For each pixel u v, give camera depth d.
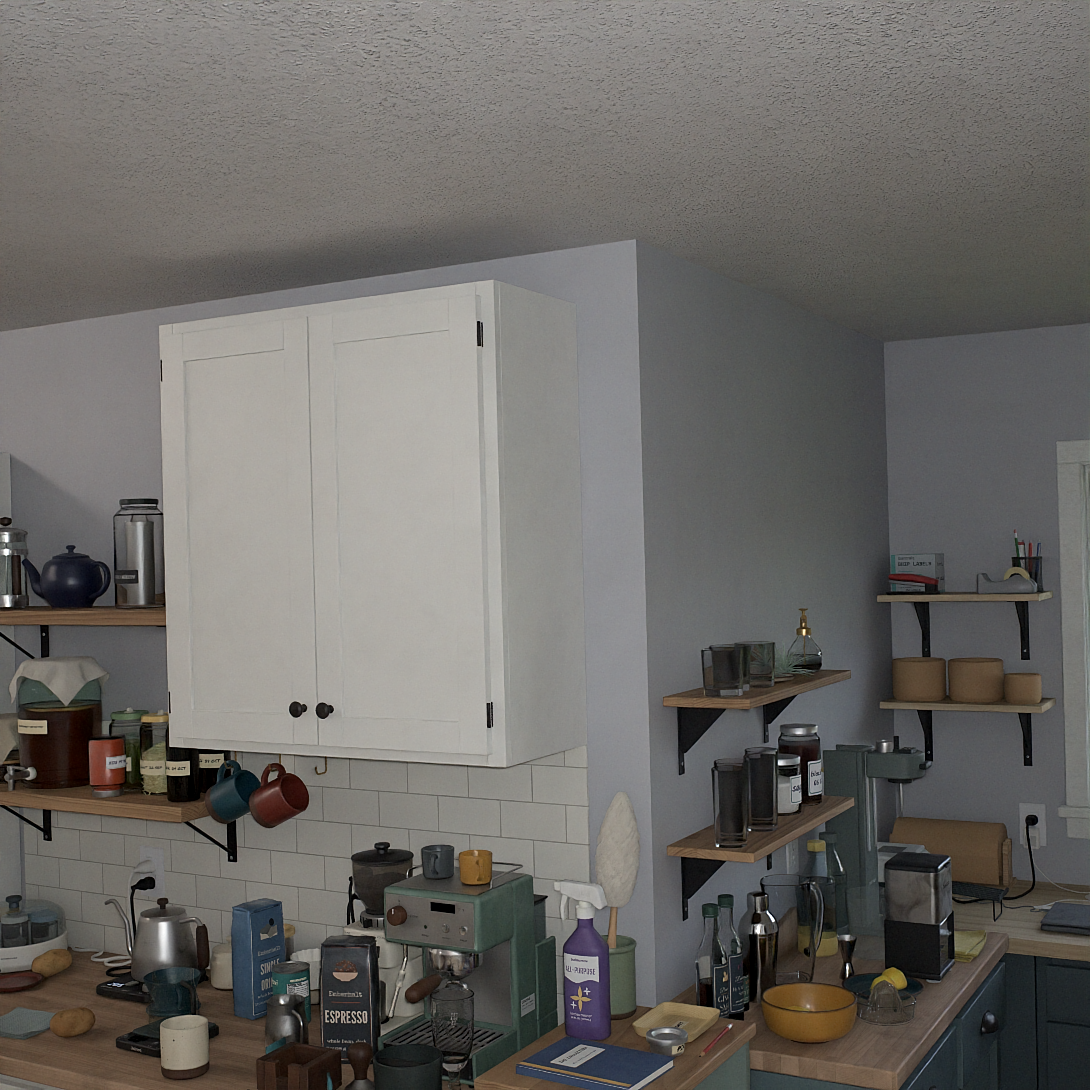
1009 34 1.650
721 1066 2.587
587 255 2.755
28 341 3.524
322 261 2.833
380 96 1.820
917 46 1.684
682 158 2.150
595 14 1.559
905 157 2.173
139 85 1.750
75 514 3.447
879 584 4.083
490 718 2.487
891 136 2.058
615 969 2.602
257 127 1.937
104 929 3.398
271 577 2.731
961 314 3.704
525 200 2.384
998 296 3.442
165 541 2.882
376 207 2.404
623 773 2.727
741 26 1.606
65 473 3.463
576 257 2.768
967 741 4.078
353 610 2.636
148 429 3.326
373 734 2.606
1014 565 3.926
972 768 4.072
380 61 1.690
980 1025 3.133
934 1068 2.775
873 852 3.470
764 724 3.228
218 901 3.219
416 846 2.951
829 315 3.669
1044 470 3.968
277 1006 2.659
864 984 3.001
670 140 2.053
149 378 3.323
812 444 3.589
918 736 4.147
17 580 3.300
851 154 2.150
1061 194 2.429
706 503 2.974
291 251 2.732
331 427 2.647
